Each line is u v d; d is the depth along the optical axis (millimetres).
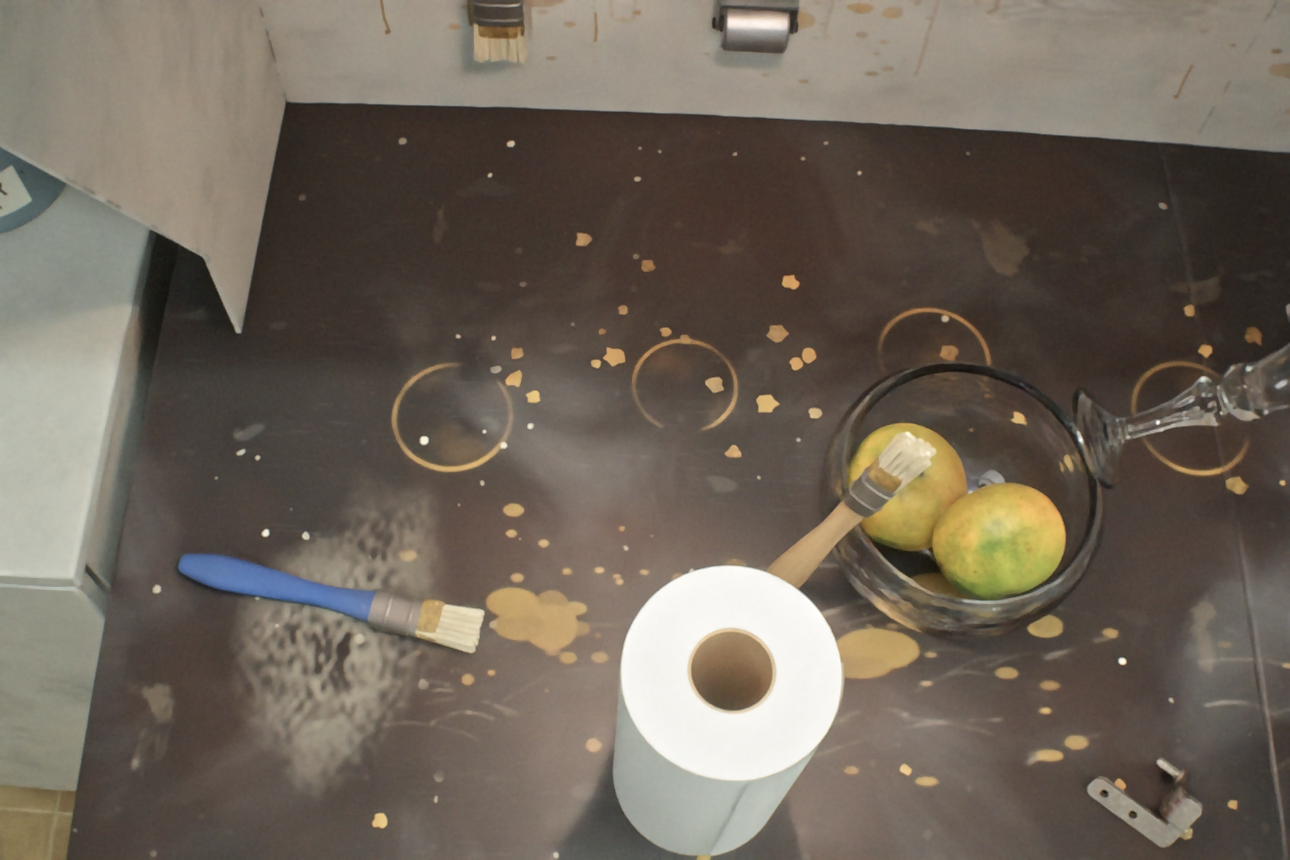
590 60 1002
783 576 849
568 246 998
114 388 935
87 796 805
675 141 1045
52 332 949
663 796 681
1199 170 1059
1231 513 927
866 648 869
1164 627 884
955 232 1019
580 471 918
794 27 924
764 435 936
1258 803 833
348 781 818
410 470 913
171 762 817
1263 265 1020
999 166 1049
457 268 986
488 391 942
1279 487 935
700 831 730
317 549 885
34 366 936
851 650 868
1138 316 993
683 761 609
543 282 983
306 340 954
